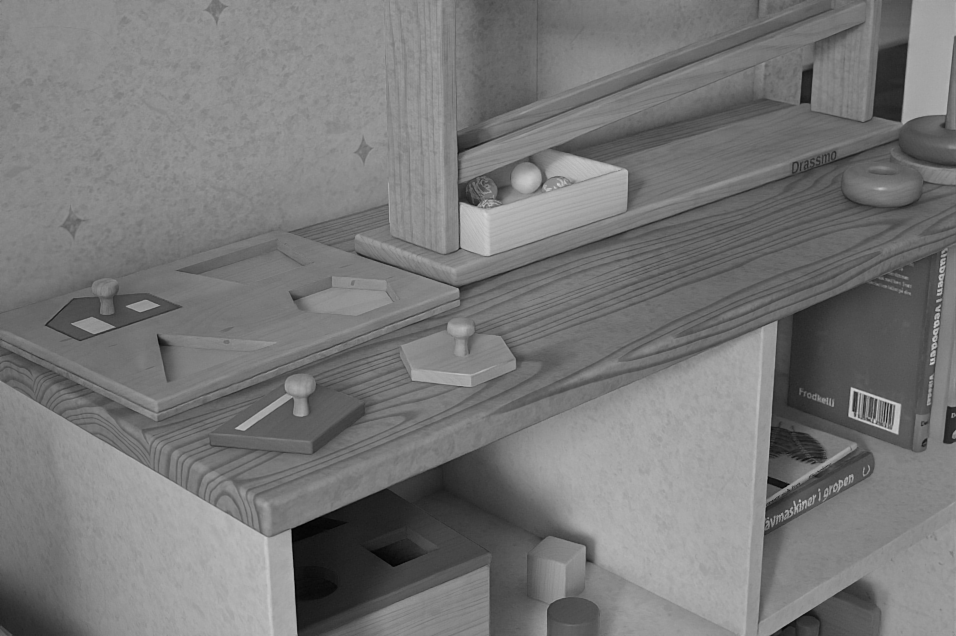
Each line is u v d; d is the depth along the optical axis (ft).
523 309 3.554
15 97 3.522
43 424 3.310
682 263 3.823
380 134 4.283
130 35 3.679
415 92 3.649
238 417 2.980
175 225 3.904
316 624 3.242
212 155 3.925
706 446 3.898
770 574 4.251
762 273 3.753
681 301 3.590
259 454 2.899
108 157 3.724
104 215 3.758
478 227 3.707
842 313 4.970
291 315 3.417
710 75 4.267
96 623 3.375
